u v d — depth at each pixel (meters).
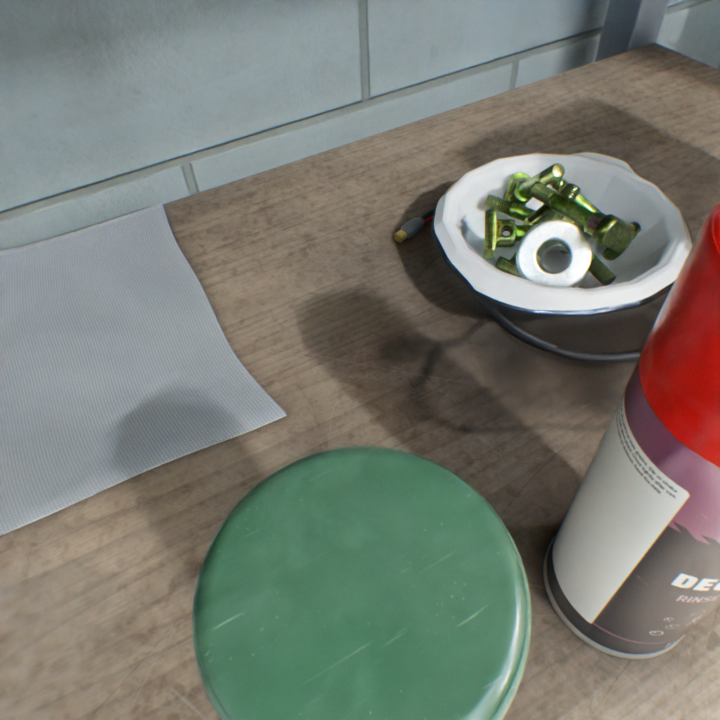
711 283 0.137
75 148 0.525
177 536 0.307
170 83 0.529
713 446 0.153
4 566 0.300
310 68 0.584
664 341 0.160
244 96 0.570
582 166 0.439
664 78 0.614
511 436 0.337
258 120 0.593
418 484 0.124
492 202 0.426
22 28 0.451
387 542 0.116
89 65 0.489
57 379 0.375
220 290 0.429
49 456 0.339
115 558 0.300
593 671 0.257
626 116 0.566
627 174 0.426
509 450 0.331
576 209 0.366
